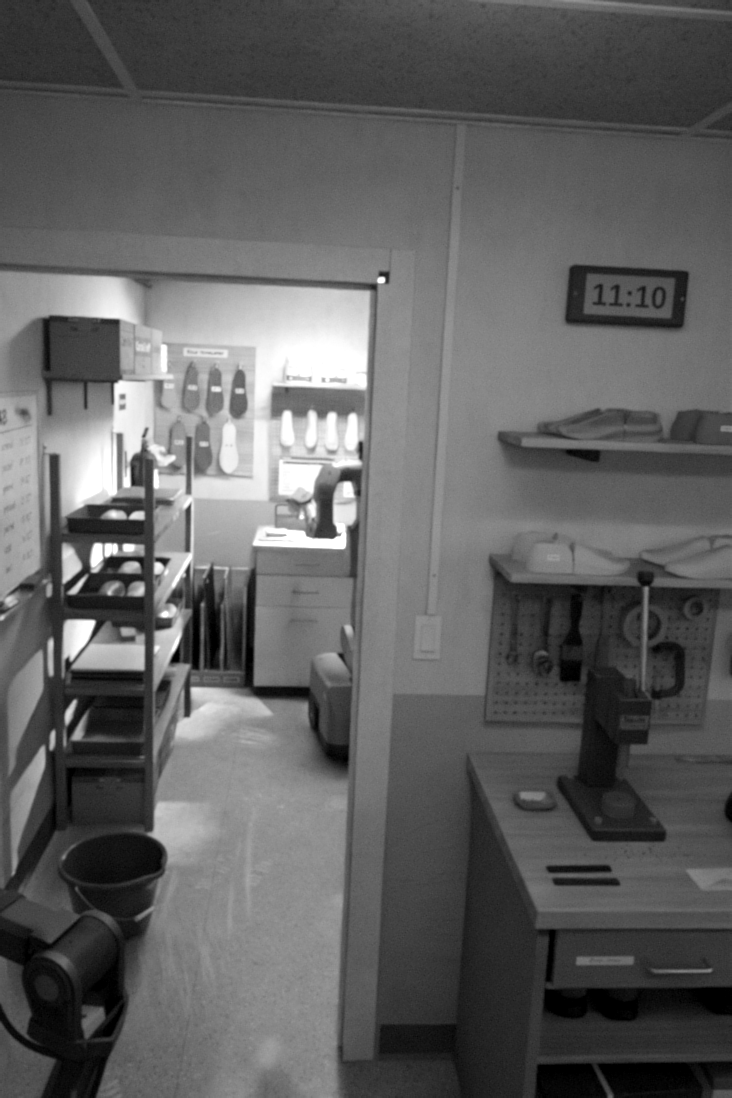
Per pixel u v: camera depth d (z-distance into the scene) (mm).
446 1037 2456
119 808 3636
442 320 2095
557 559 2004
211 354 5356
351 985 2396
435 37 1518
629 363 2145
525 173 2046
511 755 2285
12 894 913
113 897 2809
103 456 4297
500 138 2028
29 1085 2306
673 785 2155
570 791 2031
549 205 2063
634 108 1852
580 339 2126
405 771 2303
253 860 3415
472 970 2246
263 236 2032
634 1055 1881
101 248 2002
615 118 1927
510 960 1874
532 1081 1745
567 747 2323
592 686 2028
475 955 2216
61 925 885
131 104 1961
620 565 2021
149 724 3504
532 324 2112
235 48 1613
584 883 1706
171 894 3171
